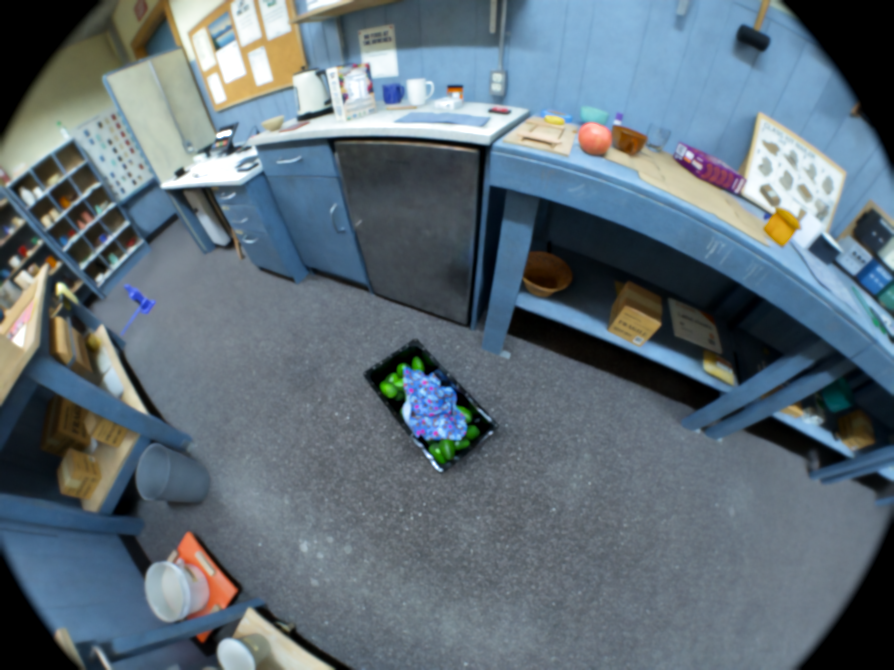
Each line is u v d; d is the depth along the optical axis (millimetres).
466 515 895
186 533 771
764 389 602
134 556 598
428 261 1075
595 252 1209
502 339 1152
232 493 904
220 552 753
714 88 414
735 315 970
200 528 796
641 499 860
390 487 957
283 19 673
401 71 853
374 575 770
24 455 385
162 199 2188
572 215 1122
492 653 591
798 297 341
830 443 527
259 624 535
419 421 982
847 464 468
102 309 1655
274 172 972
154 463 767
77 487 496
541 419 1088
